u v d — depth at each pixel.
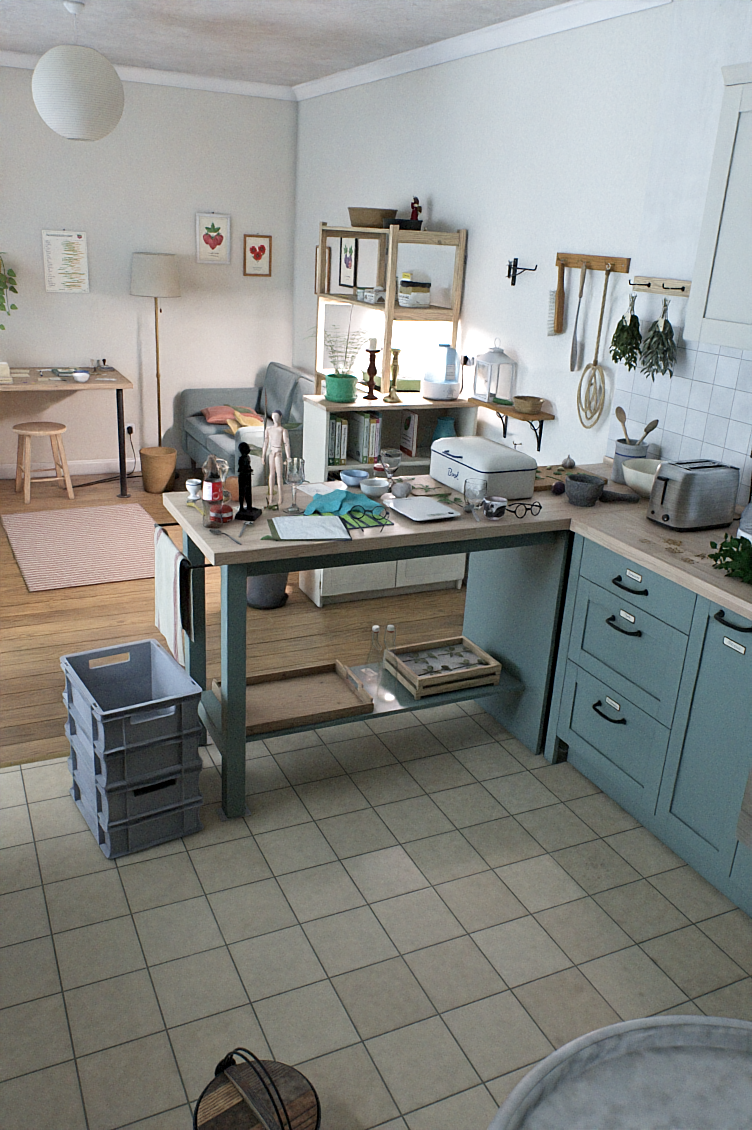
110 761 2.503
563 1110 0.994
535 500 3.088
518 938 2.395
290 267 6.545
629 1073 1.043
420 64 4.646
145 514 5.600
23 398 6.070
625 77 3.362
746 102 2.497
